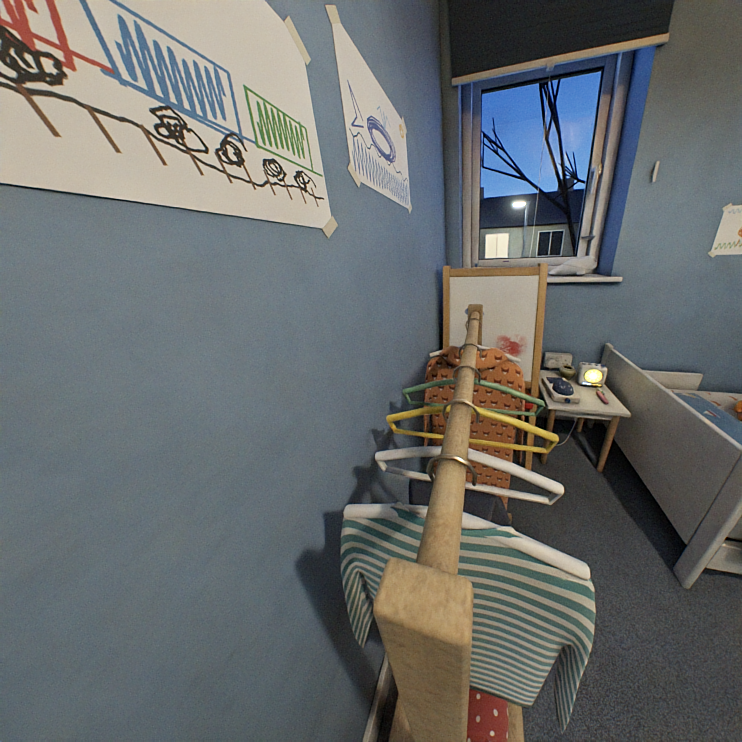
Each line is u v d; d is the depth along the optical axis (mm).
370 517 213
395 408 553
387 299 489
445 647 81
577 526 835
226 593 182
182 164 149
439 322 1088
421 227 733
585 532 815
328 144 292
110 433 123
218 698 174
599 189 1108
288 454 244
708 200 902
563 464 1089
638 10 767
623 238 1015
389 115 467
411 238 637
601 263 1167
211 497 172
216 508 175
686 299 1034
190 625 158
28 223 97
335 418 323
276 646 229
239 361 192
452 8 875
